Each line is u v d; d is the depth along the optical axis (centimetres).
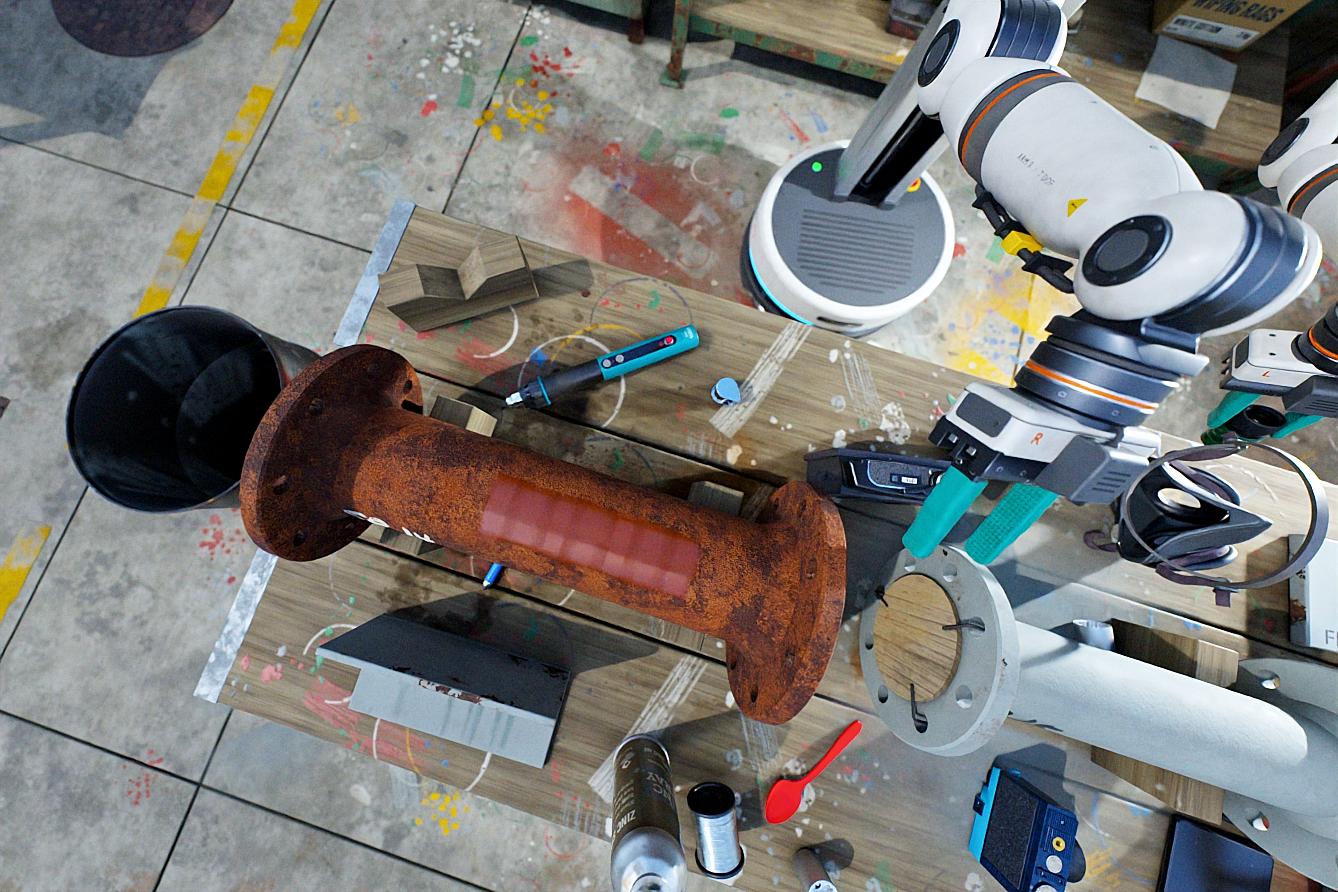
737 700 40.2
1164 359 23.0
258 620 52.8
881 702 44.4
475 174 146.0
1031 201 29.5
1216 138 124.3
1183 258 20.9
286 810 117.3
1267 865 48.8
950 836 49.8
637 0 137.3
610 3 140.7
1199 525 51.5
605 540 36.9
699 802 47.4
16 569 126.0
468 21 154.9
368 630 47.4
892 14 123.7
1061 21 36.5
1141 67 127.7
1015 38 36.2
